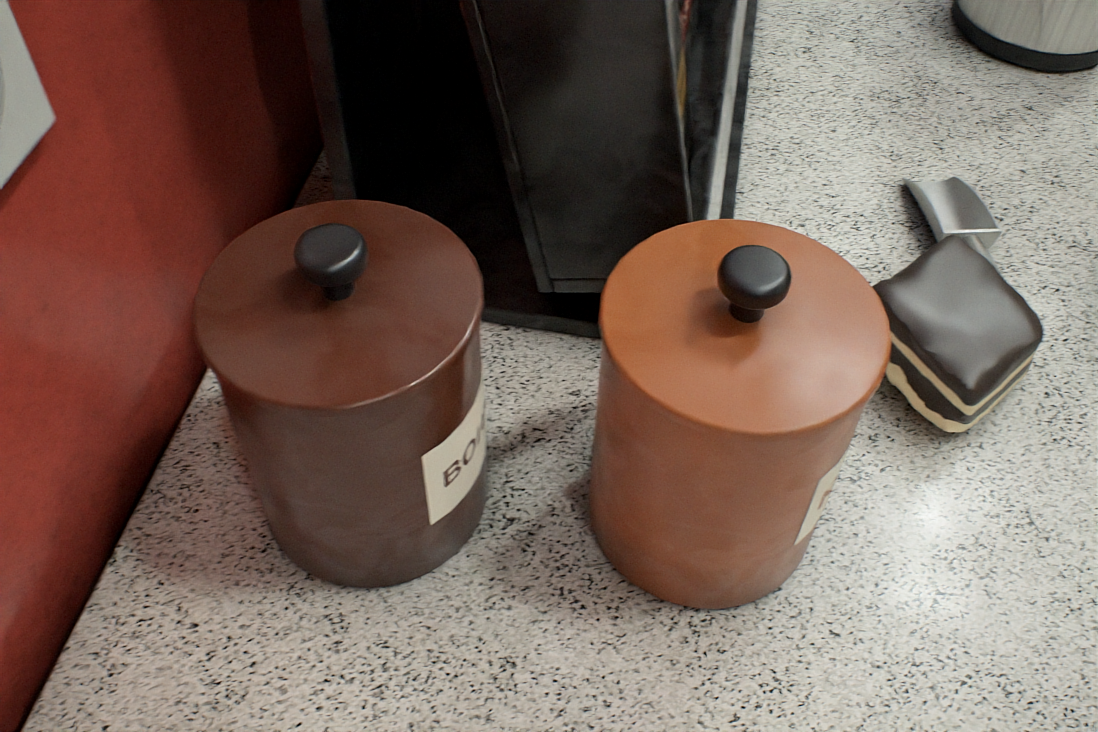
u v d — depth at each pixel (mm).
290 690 432
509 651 445
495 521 486
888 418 528
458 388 394
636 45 419
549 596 462
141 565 468
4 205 378
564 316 553
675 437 372
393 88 547
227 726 422
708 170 526
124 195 458
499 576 468
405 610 456
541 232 507
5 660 423
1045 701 434
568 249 512
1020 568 474
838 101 698
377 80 519
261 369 367
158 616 452
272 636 447
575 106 447
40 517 433
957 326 500
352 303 384
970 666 444
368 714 426
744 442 361
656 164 462
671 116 442
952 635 453
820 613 459
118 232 458
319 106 474
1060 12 689
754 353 373
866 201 634
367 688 433
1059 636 453
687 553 424
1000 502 497
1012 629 455
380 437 379
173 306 520
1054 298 584
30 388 412
